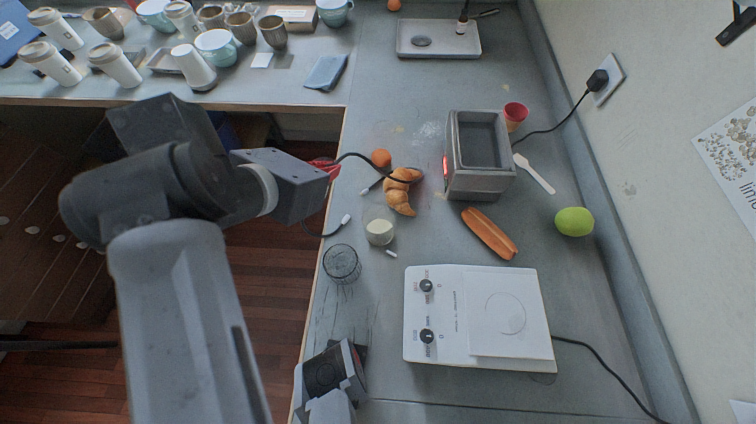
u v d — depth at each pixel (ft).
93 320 4.176
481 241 1.945
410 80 2.817
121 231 0.445
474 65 2.918
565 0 2.535
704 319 1.295
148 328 0.416
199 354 0.404
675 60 1.487
